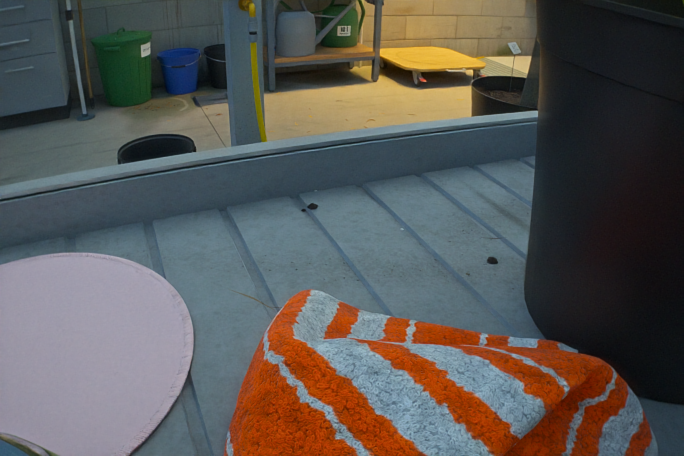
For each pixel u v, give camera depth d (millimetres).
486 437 175
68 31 3073
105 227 410
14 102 2718
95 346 289
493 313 333
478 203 459
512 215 441
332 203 453
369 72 3876
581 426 210
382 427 186
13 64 2615
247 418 214
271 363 221
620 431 214
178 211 429
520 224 428
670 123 186
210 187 431
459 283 362
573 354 212
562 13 217
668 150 191
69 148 2540
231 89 1893
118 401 255
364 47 3641
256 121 1975
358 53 3474
